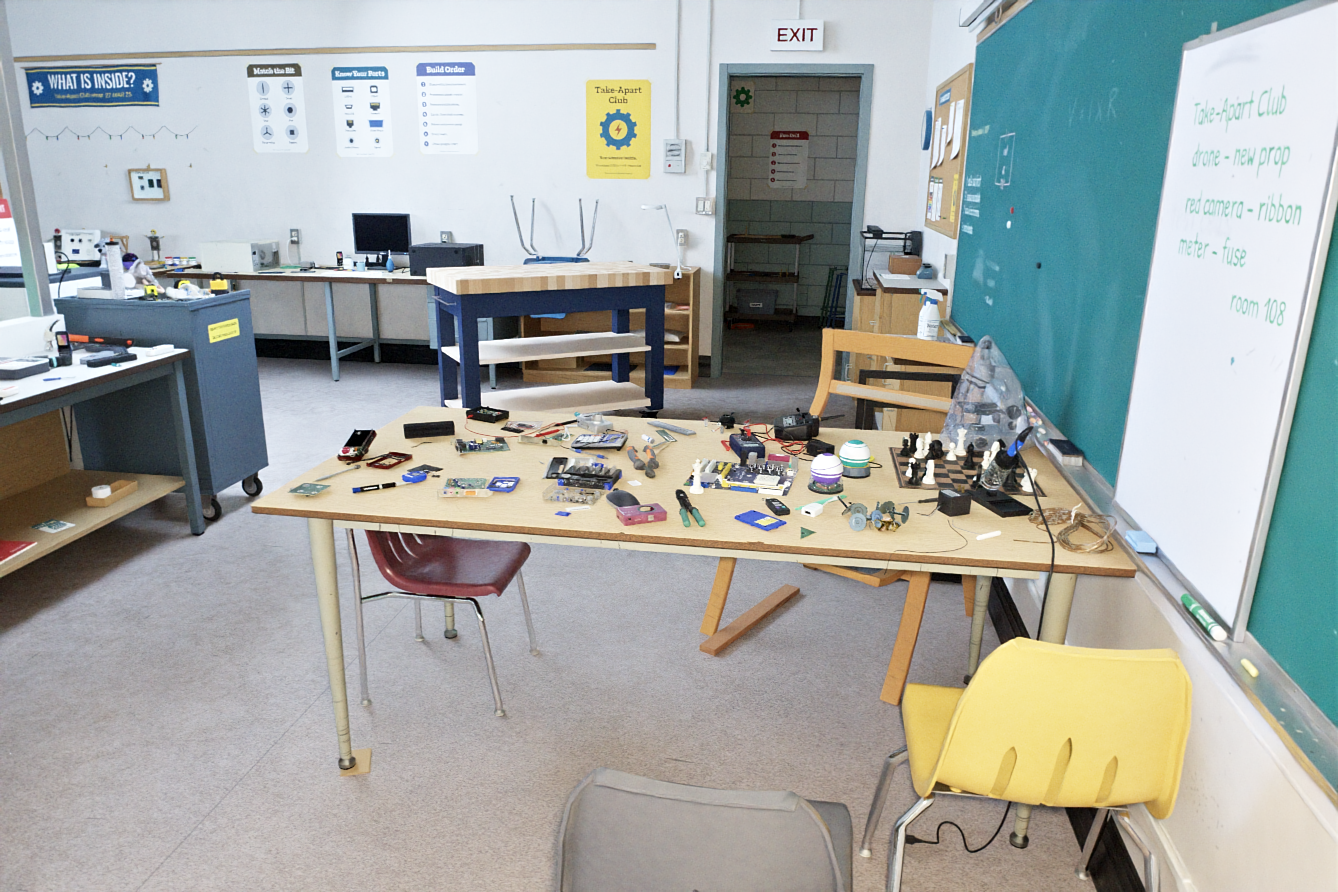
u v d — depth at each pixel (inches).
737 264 353.61
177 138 267.15
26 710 96.65
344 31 250.78
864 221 244.42
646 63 241.27
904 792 86.53
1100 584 80.76
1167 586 60.48
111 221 278.14
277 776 87.26
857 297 230.34
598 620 119.38
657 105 243.95
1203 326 60.07
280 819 81.40
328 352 278.91
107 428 146.71
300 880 74.34
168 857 76.36
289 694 101.12
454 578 97.06
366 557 137.55
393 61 251.15
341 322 276.03
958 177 168.63
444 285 184.80
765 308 340.89
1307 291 47.20
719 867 40.73
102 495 129.95
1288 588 48.76
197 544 141.11
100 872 74.39
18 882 72.92
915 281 190.55
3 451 131.47
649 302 199.38
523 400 202.67
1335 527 44.71
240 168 266.85
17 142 129.38
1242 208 55.25
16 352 130.91
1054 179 102.18
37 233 134.13
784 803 37.25
